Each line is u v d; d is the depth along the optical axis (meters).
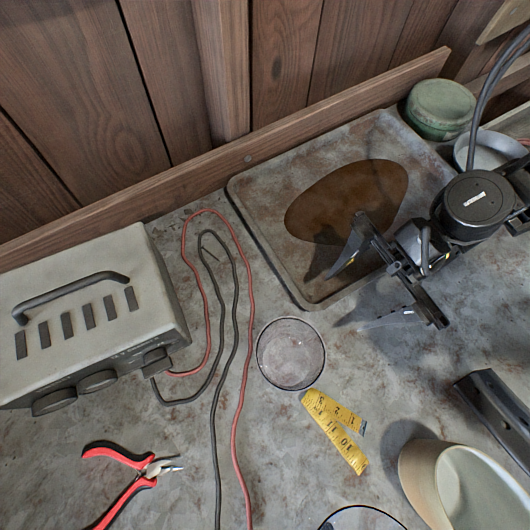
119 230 0.455
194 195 0.618
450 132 0.670
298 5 0.560
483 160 0.670
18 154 0.507
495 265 0.572
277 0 0.533
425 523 0.424
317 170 0.662
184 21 0.485
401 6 0.689
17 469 0.451
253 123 0.728
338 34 0.658
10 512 0.436
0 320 0.400
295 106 0.758
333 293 0.542
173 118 0.610
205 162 0.565
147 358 0.430
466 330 0.523
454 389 0.485
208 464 0.445
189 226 0.610
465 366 0.499
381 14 0.676
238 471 0.437
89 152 0.573
